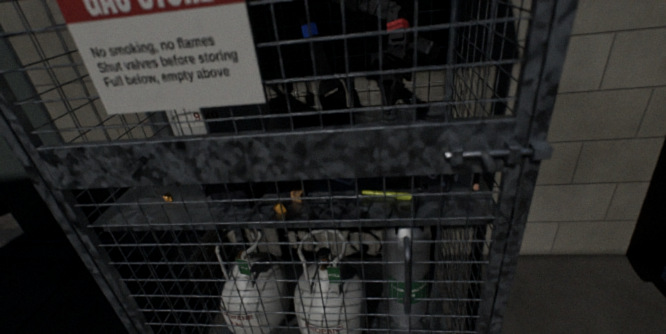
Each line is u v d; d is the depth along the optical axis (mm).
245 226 772
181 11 511
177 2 505
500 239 668
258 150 623
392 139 584
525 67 503
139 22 526
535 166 576
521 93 522
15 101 644
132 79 576
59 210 752
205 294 1588
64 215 761
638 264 1503
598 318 1315
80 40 551
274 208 778
